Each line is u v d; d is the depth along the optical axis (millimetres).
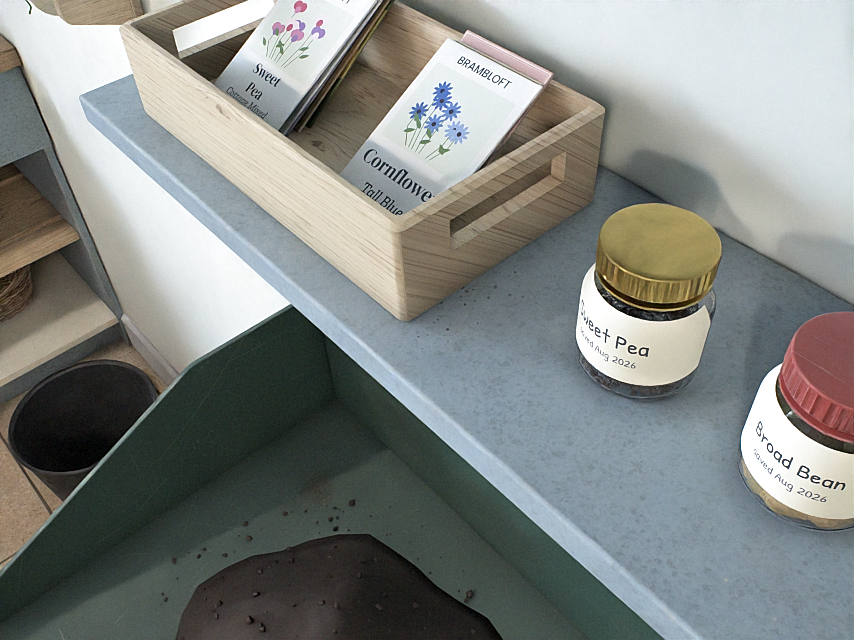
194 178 569
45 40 1475
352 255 471
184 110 558
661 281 370
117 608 861
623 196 540
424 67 533
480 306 476
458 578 871
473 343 457
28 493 2009
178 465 906
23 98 1745
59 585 881
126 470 856
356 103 611
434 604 840
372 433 1001
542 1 534
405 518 921
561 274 492
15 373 2118
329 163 562
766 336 453
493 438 414
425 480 945
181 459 904
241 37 637
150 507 912
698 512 382
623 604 726
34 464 1822
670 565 365
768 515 380
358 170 528
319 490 949
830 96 419
